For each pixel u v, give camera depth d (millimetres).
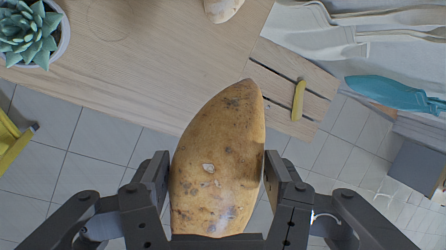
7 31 230
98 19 337
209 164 130
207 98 425
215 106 141
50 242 79
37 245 77
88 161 1300
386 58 707
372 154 2109
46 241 79
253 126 138
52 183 1260
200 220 130
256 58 989
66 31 277
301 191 110
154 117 402
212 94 426
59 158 1243
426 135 1851
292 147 1765
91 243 104
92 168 1317
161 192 132
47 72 331
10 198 1198
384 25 532
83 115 1233
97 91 362
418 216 2776
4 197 1186
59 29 286
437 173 1908
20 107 1118
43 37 262
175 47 384
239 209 134
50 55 291
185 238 87
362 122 1956
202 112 143
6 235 1233
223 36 406
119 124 1308
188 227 132
